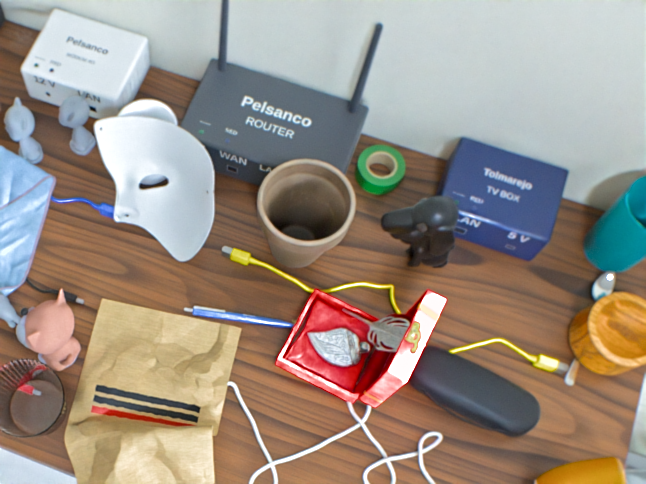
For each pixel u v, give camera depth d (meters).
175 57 0.921
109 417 0.803
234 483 0.783
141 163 0.821
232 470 0.787
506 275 0.851
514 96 0.776
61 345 0.748
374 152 0.880
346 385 0.797
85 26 0.898
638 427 1.376
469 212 0.815
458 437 0.795
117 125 0.780
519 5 0.678
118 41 0.890
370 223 0.873
